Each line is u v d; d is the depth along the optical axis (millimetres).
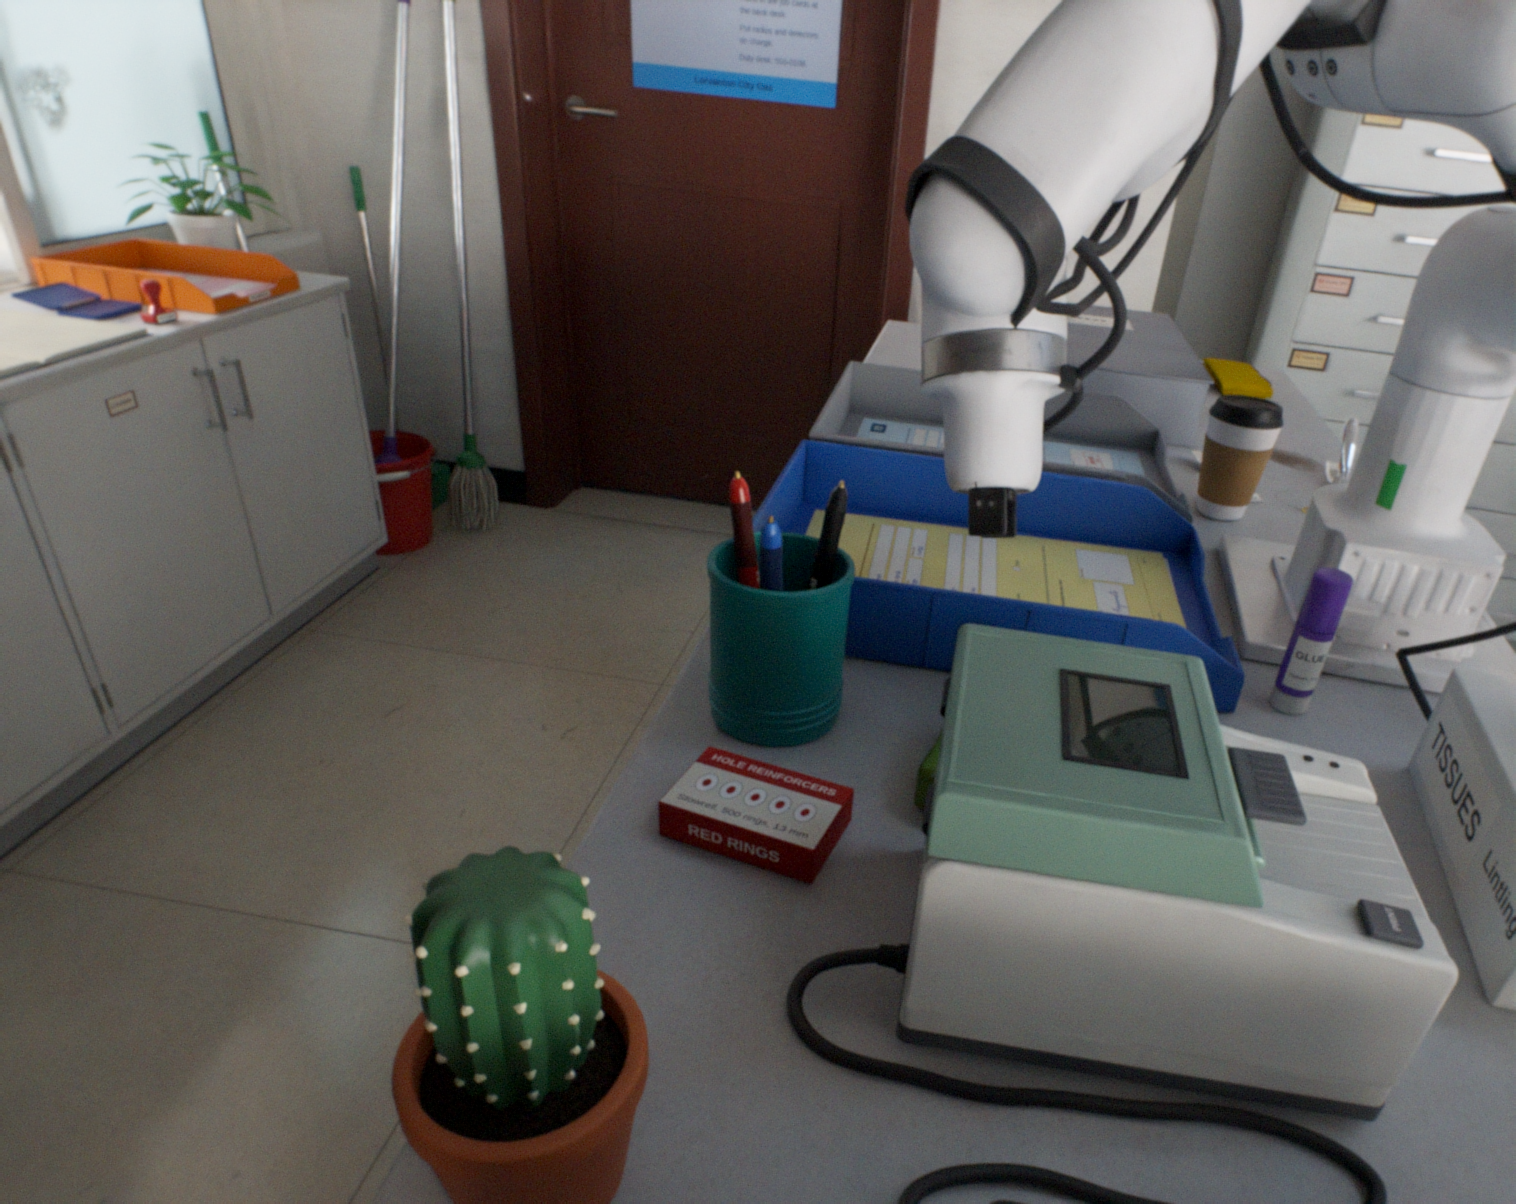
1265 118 2365
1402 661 698
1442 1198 386
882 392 1108
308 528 2159
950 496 874
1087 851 353
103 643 1676
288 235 2457
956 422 525
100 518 1634
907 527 862
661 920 471
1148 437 1098
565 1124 312
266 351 1953
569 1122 312
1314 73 546
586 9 2405
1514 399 2230
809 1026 420
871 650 680
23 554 1508
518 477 2867
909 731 620
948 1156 383
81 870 1587
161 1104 1269
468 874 289
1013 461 522
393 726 1976
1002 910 372
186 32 2135
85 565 1619
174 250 2013
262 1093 1295
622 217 2642
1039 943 378
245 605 2002
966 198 459
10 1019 1351
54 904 1524
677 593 2542
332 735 1934
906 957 435
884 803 559
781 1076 406
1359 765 461
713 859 509
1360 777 452
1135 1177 382
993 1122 397
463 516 2665
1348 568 708
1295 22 543
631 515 2917
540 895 285
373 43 2346
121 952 1461
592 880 489
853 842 529
